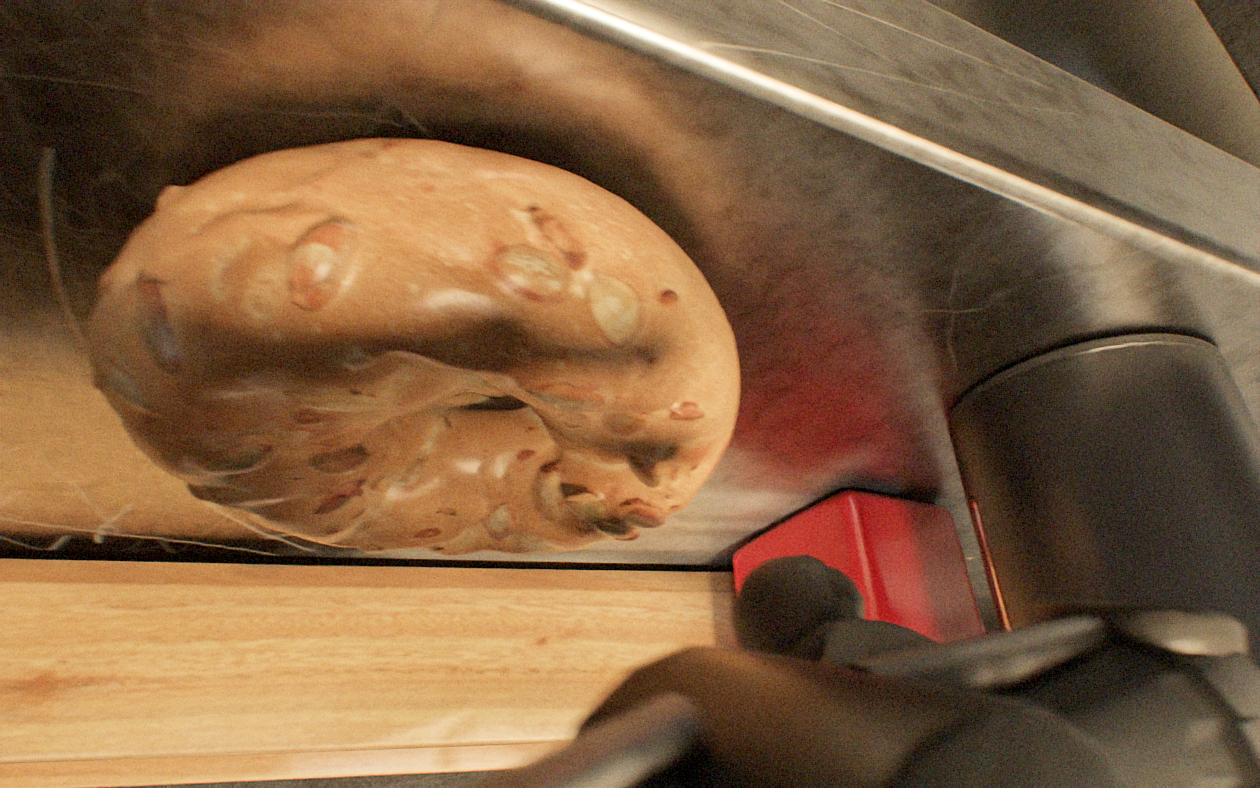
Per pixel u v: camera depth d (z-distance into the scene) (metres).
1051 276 0.114
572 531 0.123
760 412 0.149
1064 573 0.119
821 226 0.101
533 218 0.076
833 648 0.056
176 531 0.192
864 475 0.182
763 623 0.064
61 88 0.076
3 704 0.177
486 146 0.086
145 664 0.188
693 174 0.091
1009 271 0.112
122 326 0.080
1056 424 0.127
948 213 0.100
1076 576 0.118
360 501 0.114
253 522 0.189
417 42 0.074
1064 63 0.460
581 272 0.079
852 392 0.143
